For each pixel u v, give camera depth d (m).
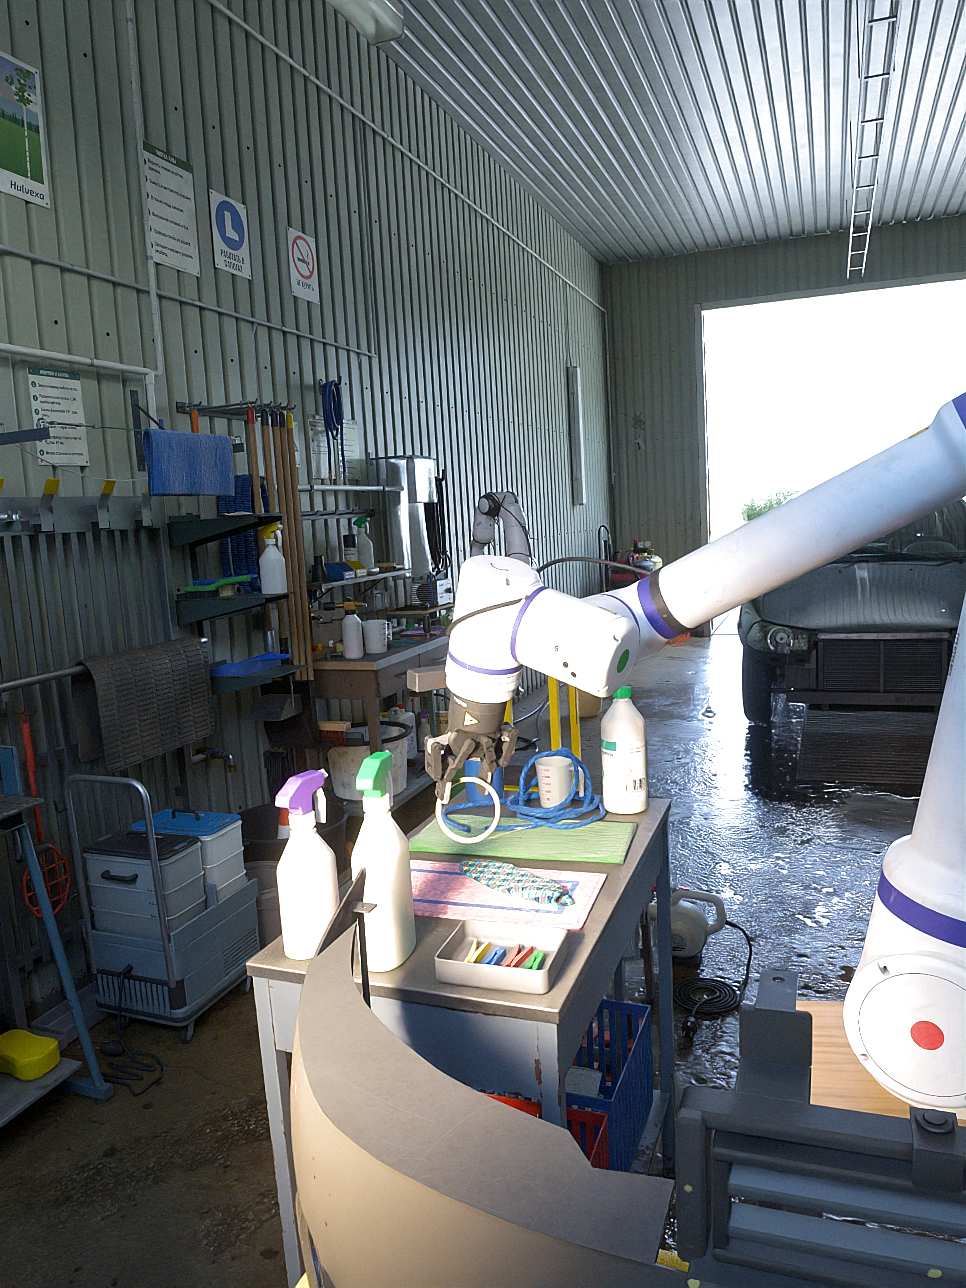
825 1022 1.218
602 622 1.038
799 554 1.021
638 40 4.884
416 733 5.239
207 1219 1.866
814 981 2.673
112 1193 1.953
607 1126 1.491
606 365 9.708
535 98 5.580
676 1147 0.473
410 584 5.171
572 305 8.451
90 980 2.924
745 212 8.002
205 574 3.492
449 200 5.737
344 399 4.474
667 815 1.796
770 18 4.704
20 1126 2.195
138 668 2.800
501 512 4.225
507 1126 0.608
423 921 1.323
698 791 4.533
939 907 0.827
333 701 4.367
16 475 2.653
